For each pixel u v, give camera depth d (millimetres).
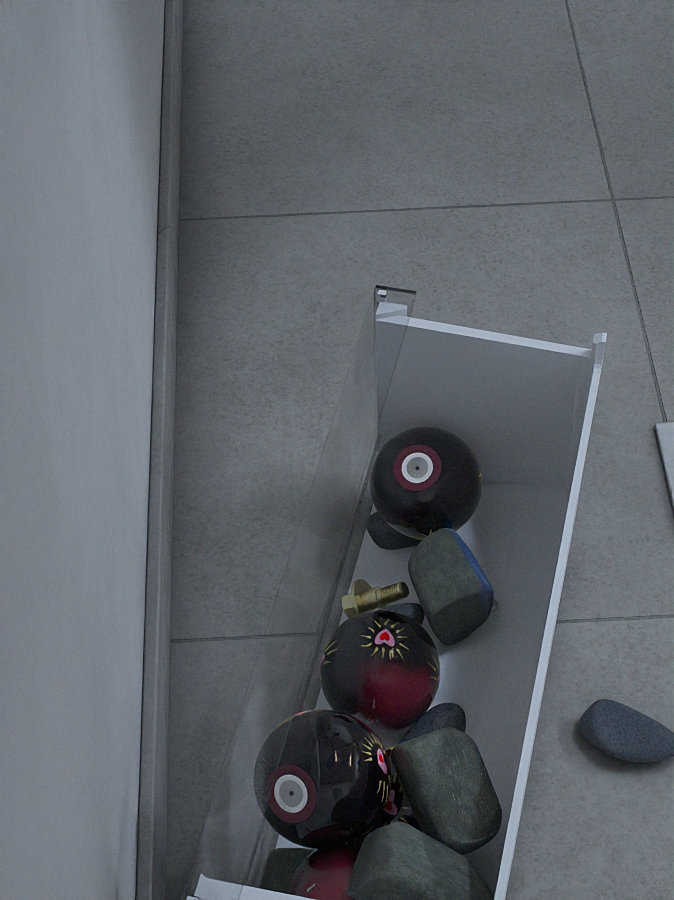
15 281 669
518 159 1516
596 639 1176
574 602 1197
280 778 935
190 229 1463
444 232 1455
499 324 1380
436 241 1447
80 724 789
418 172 1507
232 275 1424
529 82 1590
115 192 1056
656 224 1456
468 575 1104
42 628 694
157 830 1027
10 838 601
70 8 880
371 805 938
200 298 1407
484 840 934
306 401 1328
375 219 1467
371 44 1634
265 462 1288
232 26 1657
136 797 1008
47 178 769
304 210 1477
